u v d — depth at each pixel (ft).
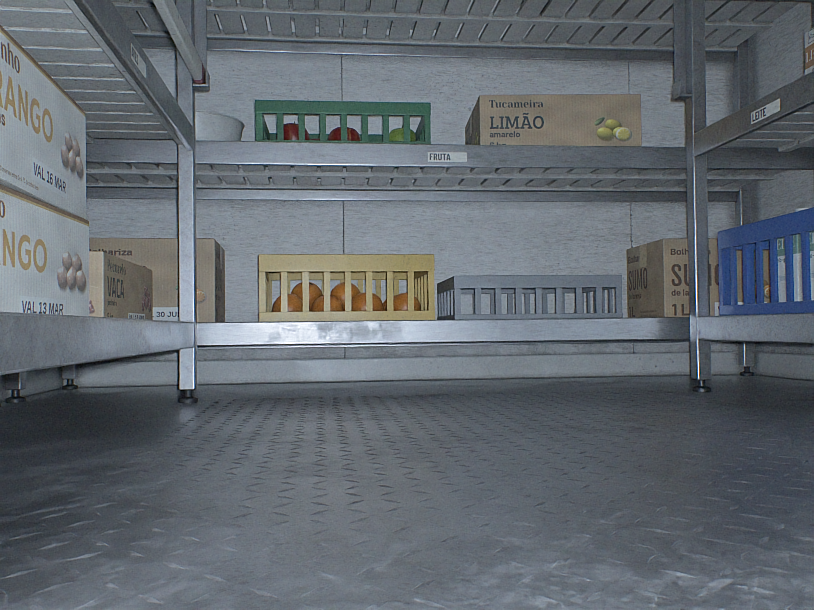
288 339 5.513
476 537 1.738
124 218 6.674
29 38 3.331
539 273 7.061
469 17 6.324
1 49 2.447
